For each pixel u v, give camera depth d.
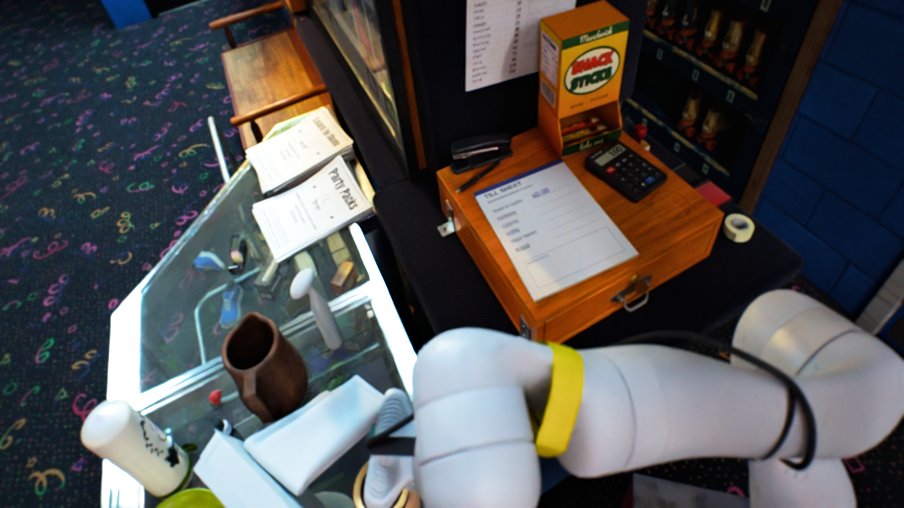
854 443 0.350
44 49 4.852
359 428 0.840
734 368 0.324
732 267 0.957
